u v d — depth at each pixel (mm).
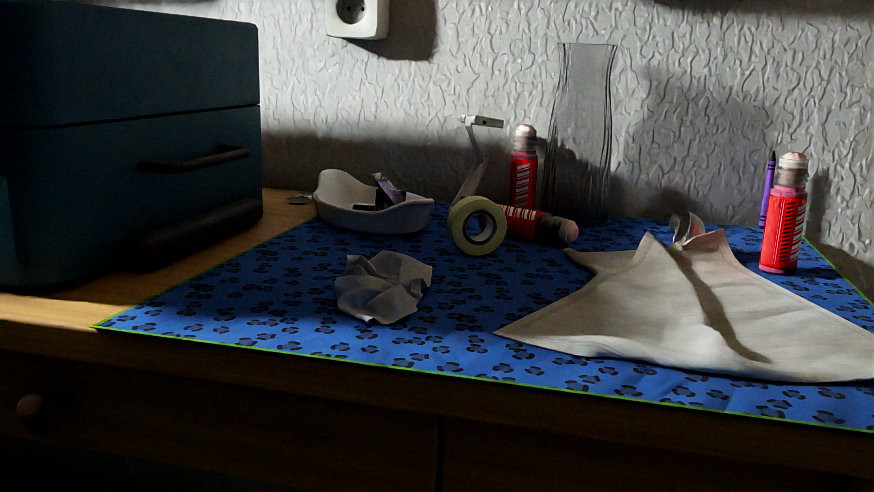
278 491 1165
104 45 576
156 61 641
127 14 599
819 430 395
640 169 916
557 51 906
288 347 471
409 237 769
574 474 473
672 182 910
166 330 492
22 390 563
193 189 716
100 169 585
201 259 666
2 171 531
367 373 453
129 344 491
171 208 684
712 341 464
